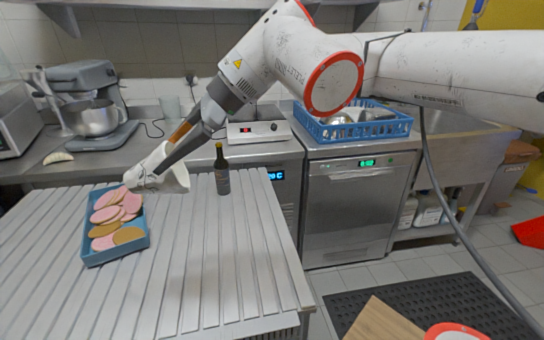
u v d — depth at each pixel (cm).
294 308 54.7
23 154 114.4
